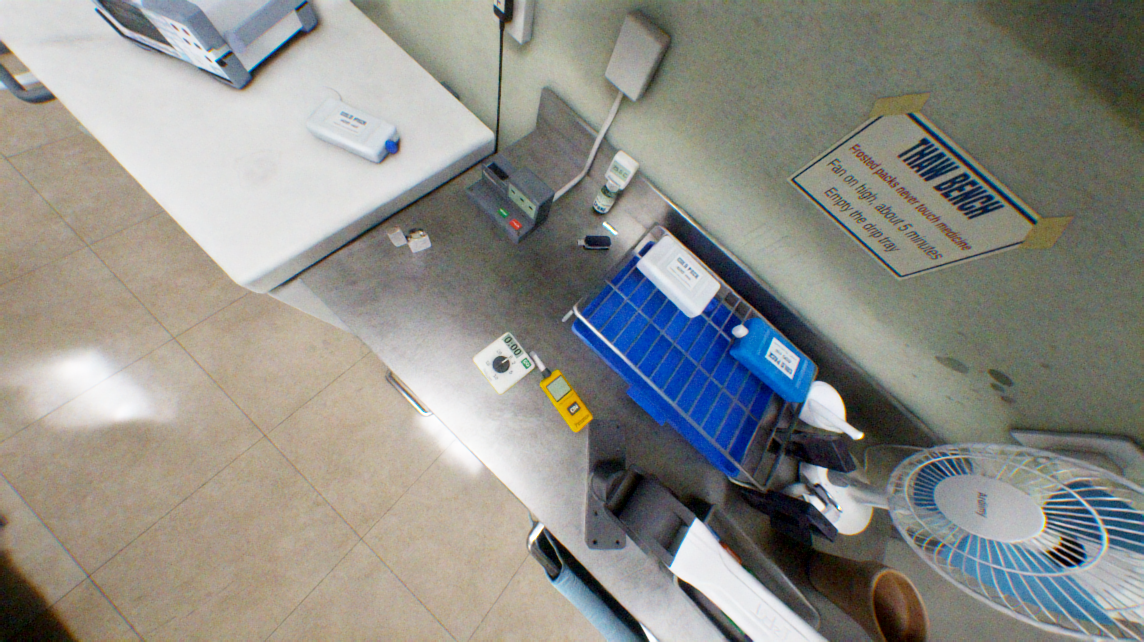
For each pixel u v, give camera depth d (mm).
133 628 857
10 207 1107
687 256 485
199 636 880
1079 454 378
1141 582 282
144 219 1195
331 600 969
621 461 452
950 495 356
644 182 547
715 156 448
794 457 469
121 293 1100
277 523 998
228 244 444
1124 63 216
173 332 1099
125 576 884
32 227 1103
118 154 450
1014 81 249
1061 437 387
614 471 392
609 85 484
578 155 611
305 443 1083
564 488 432
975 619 582
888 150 323
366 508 1064
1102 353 319
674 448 488
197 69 522
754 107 377
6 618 812
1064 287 306
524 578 1104
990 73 254
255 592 935
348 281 455
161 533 929
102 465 947
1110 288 287
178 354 1082
